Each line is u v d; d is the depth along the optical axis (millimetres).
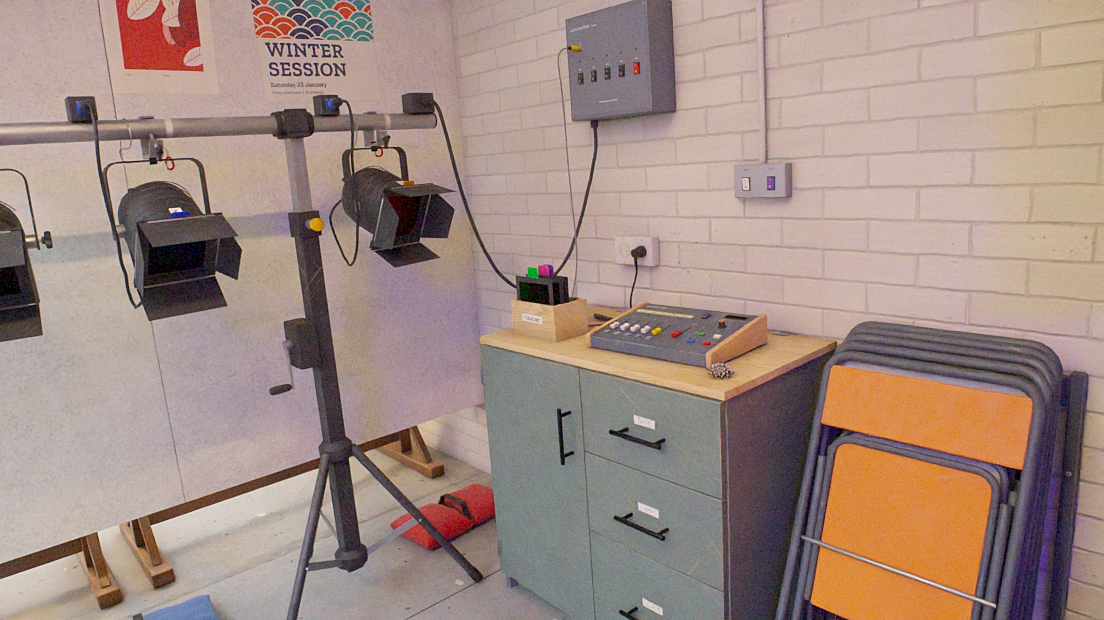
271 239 2323
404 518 2589
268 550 2548
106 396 2041
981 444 1337
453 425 3223
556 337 1942
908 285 1605
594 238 2334
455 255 2814
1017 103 1378
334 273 2482
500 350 1995
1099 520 1395
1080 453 1402
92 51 1933
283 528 2705
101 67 1952
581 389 1767
